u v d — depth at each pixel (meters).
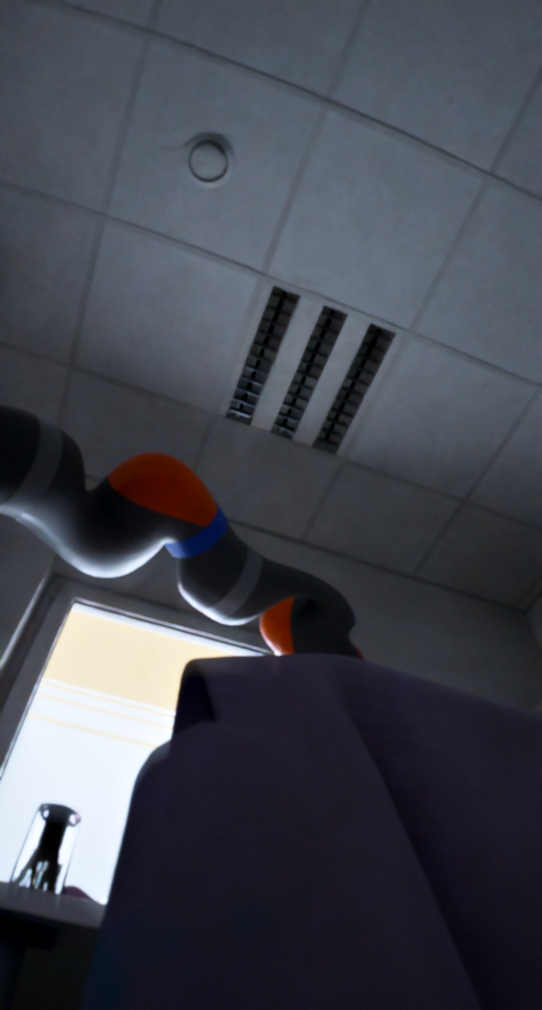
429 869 0.312
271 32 1.638
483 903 0.293
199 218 1.958
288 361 2.243
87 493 0.842
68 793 1.585
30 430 0.690
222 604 0.912
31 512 0.719
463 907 0.292
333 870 0.244
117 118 1.781
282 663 0.382
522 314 2.115
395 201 1.913
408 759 0.362
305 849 0.252
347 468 2.509
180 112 1.772
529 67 1.661
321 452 2.463
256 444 2.452
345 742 0.327
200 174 1.858
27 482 0.686
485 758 0.390
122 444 2.467
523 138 1.782
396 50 1.656
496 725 0.422
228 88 1.731
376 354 2.277
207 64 1.692
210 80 1.718
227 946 0.221
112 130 1.802
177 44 1.657
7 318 2.165
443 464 2.487
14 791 1.531
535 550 2.743
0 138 1.810
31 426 0.694
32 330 2.191
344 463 2.491
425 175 1.862
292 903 0.229
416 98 1.732
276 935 0.218
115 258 2.038
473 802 0.347
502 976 0.264
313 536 2.724
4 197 1.918
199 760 0.314
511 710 0.443
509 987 0.260
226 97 1.746
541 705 2.088
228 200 1.924
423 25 1.612
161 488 0.826
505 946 0.276
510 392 2.293
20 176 1.880
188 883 0.256
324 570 2.648
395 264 2.030
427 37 1.631
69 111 1.767
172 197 1.921
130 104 1.755
